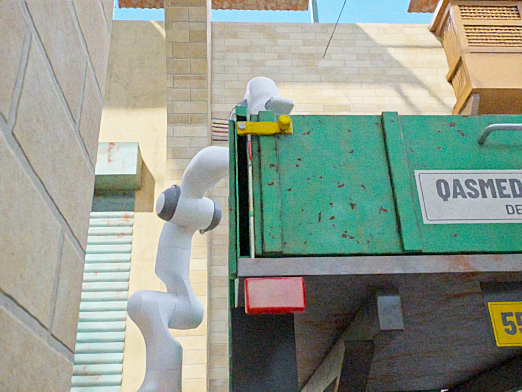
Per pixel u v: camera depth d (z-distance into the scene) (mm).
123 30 5443
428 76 5412
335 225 920
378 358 1478
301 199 938
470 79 4882
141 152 4832
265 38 5506
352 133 1005
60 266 428
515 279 941
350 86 5298
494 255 915
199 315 1838
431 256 907
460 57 5098
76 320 472
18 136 343
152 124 4970
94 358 4017
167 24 4119
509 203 958
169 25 4123
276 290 861
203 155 1758
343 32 5604
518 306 928
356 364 973
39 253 380
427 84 5366
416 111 5211
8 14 328
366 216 931
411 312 1095
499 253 924
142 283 4304
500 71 4964
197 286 3700
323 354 1406
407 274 896
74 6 474
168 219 1801
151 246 4446
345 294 976
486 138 1001
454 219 937
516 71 4975
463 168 985
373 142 999
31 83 367
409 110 5212
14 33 338
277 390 951
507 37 5668
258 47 5449
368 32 5625
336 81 5316
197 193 1824
